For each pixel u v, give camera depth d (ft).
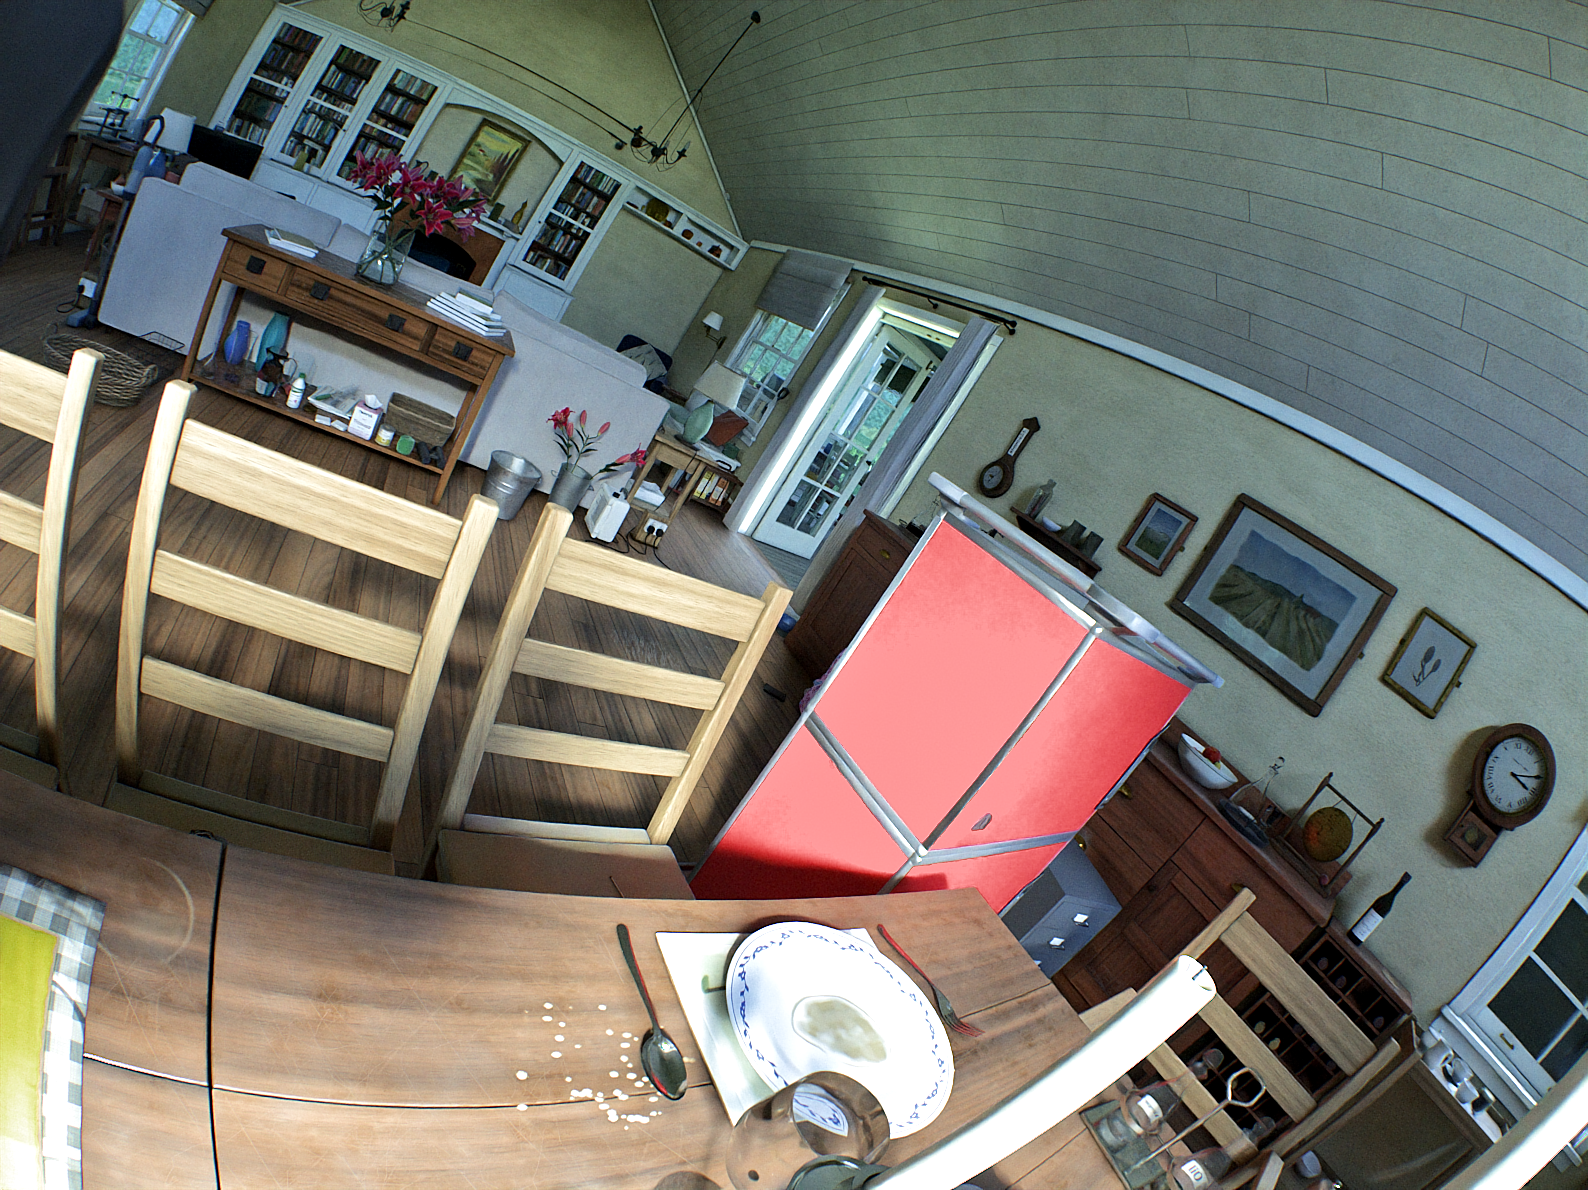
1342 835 5.733
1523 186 3.049
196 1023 0.776
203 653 4.035
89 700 2.821
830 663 11.462
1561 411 3.842
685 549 13.953
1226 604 8.060
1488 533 5.341
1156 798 6.735
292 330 7.876
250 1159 0.623
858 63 11.439
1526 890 3.968
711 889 4.612
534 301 20.138
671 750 3.582
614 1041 1.473
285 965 1.061
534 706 6.567
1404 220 4.673
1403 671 5.981
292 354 8.053
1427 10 2.750
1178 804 6.519
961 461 12.488
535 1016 1.406
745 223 22.356
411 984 1.262
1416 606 6.042
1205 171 6.815
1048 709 3.293
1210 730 7.801
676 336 24.520
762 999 1.822
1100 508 10.014
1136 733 4.440
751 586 14.308
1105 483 10.053
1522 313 3.835
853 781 3.983
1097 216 9.109
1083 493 10.320
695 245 21.983
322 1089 0.876
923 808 3.596
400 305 7.238
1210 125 6.252
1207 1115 1.667
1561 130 2.253
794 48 12.829
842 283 16.902
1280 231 6.367
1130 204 8.362
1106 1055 0.527
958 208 12.065
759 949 1.995
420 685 2.374
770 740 8.903
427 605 6.834
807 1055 1.718
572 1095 1.254
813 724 4.326
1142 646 4.263
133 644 1.629
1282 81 4.929
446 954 1.405
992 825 3.821
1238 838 5.820
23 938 0.540
